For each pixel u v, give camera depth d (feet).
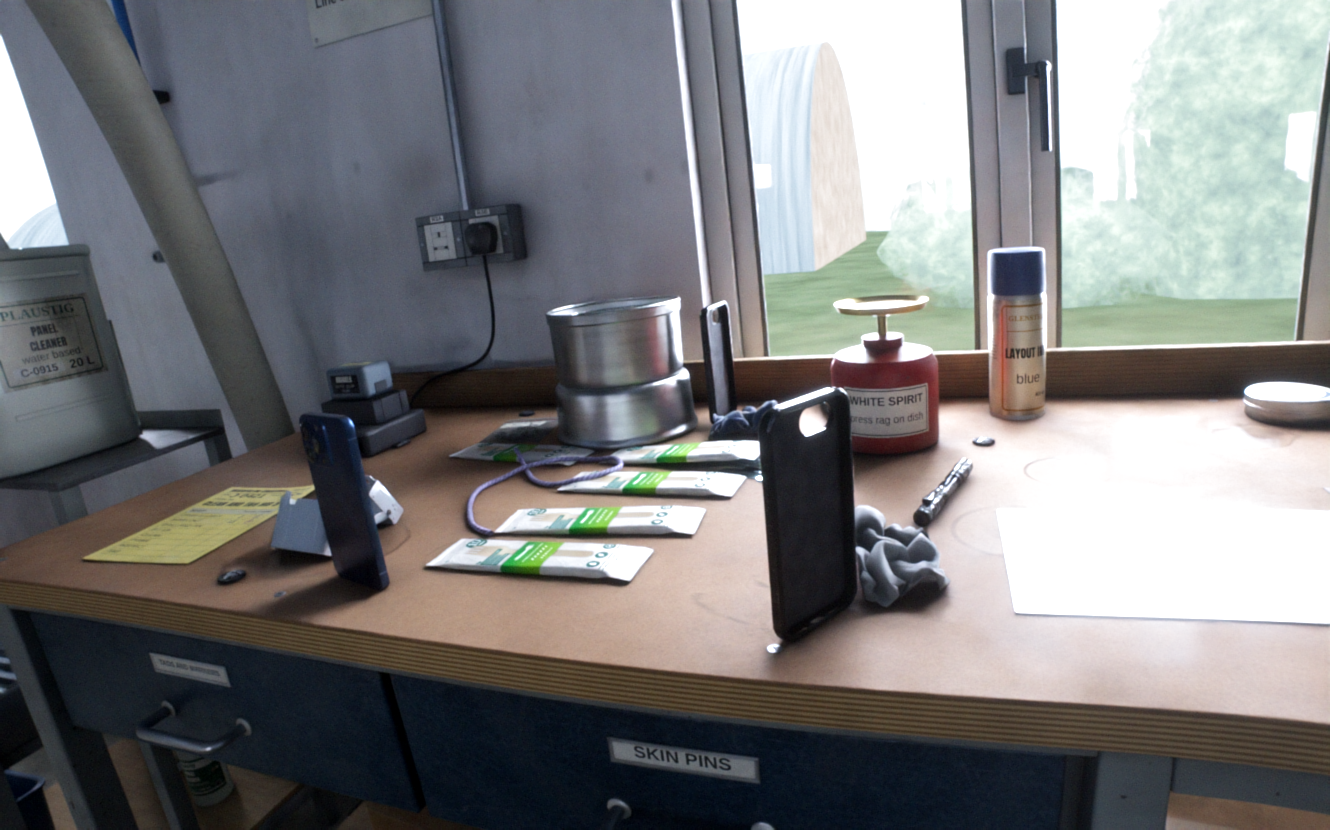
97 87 3.217
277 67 4.228
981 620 1.527
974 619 1.534
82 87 3.225
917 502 2.167
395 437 3.398
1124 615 1.459
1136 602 1.496
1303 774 1.195
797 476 1.514
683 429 3.080
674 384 3.044
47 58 4.815
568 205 3.878
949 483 2.159
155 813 4.524
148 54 4.522
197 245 3.634
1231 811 2.667
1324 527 1.692
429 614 1.815
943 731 1.325
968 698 1.294
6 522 6.608
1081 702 1.233
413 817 3.234
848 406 1.546
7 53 4.921
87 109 4.826
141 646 2.278
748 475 2.544
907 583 1.654
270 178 4.466
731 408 3.345
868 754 1.497
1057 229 3.328
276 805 4.521
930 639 1.486
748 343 3.968
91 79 3.200
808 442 1.522
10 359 3.558
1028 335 2.719
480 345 4.290
